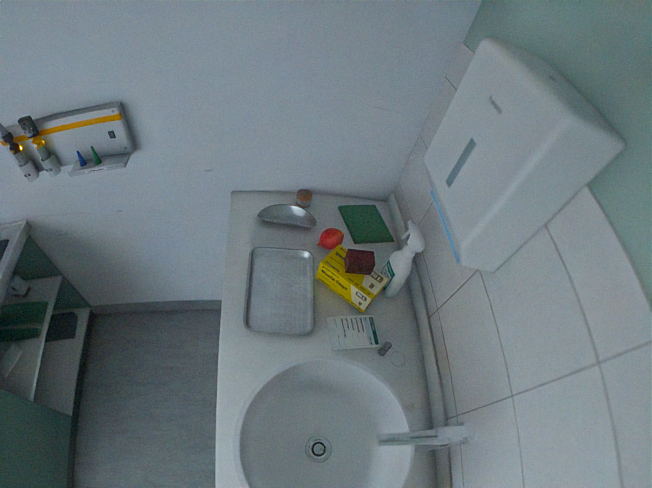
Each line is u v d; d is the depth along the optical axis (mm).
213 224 1162
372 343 859
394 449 707
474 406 635
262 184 974
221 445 759
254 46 510
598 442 318
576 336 358
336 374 742
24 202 873
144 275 1463
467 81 349
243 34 479
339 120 721
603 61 204
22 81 474
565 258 360
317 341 850
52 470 1280
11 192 812
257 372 815
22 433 1077
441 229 718
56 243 1133
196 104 658
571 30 224
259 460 725
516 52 264
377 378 683
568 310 369
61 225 1037
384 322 882
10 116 553
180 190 972
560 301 383
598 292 309
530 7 265
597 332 319
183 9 408
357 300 853
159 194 978
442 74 538
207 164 874
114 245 1216
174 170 882
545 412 427
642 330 249
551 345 411
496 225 407
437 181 514
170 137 755
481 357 608
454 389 716
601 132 212
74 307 1629
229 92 632
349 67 559
